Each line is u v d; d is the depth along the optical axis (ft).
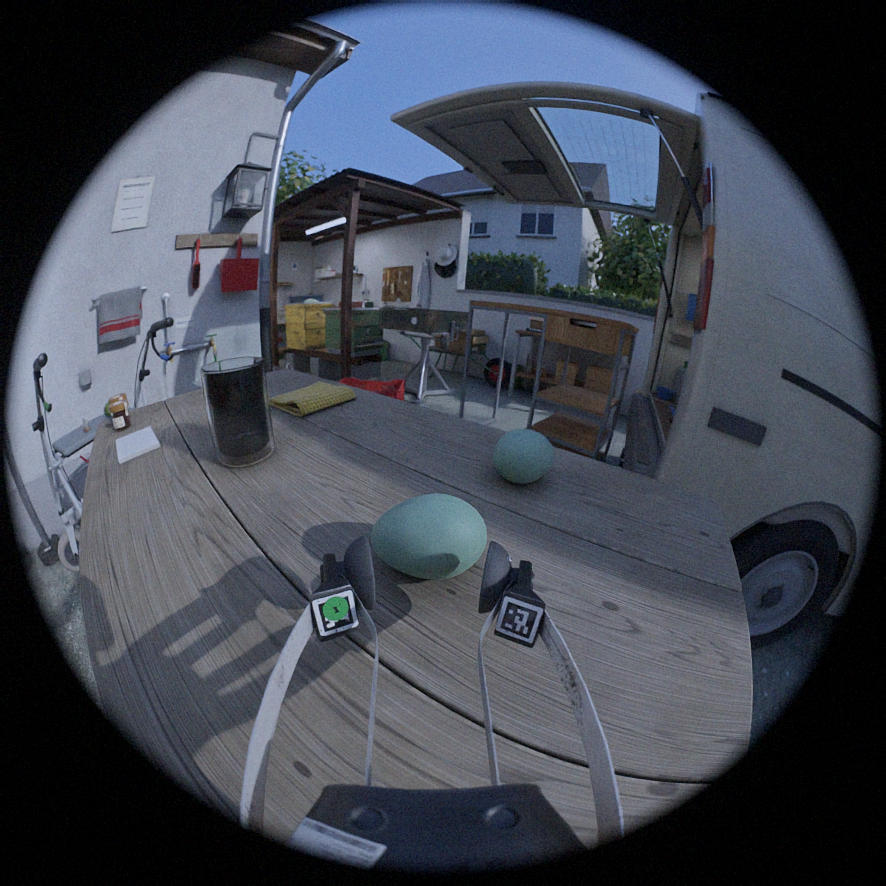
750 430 1.551
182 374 4.135
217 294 4.223
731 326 1.465
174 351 3.800
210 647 0.381
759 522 1.795
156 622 0.371
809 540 1.250
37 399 0.923
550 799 0.199
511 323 12.001
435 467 1.138
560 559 0.727
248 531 0.717
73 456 2.401
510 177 4.560
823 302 0.806
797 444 1.279
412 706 0.375
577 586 0.639
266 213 4.455
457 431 1.469
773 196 0.780
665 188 2.876
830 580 0.983
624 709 0.333
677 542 0.761
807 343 1.035
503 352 7.825
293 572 0.617
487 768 0.268
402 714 0.358
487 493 1.002
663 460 2.277
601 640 0.491
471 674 0.441
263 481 0.937
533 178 4.393
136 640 0.305
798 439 1.266
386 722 0.341
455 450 1.280
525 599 0.368
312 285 18.448
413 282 13.991
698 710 0.270
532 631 0.351
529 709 0.369
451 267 12.556
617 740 0.277
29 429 1.454
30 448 1.494
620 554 0.736
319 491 0.929
